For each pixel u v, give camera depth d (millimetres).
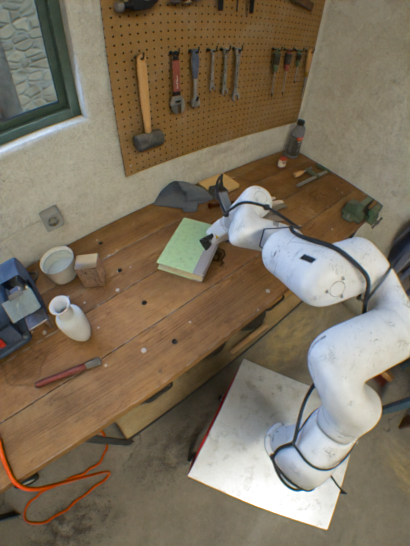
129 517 1033
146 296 829
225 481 628
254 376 821
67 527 958
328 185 1272
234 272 902
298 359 1614
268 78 987
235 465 656
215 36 713
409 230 1125
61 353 696
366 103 1045
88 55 559
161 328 767
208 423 1366
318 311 1833
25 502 996
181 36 652
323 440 355
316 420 392
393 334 289
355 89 1045
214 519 1055
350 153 1267
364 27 830
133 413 1210
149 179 1021
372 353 280
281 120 1244
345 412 272
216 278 884
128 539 963
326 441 353
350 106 1117
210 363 1394
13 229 754
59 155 710
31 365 664
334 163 1379
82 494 1076
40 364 669
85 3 454
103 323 764
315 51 1051
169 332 761
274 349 1652
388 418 1368
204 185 1159
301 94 1137
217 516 1065
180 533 1004
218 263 922
